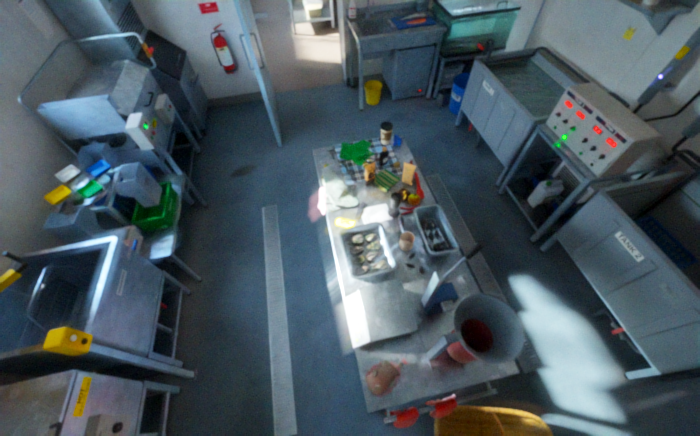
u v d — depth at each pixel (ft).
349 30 11.781
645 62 7.301
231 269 8.597
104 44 8.870
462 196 9.869
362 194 6.228
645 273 5.695
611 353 6.976
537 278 8.115
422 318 4.673
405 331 4.246
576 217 7.023
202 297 8.132
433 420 6.345
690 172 6.708
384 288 4.632
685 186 6.557
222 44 10.951
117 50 9.062
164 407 6.176
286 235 9.213
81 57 8.879
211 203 10.071
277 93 13.805
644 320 5.918
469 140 11.461
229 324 7.680
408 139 11.618
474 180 10.261
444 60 11.662
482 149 11.145
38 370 5.219
